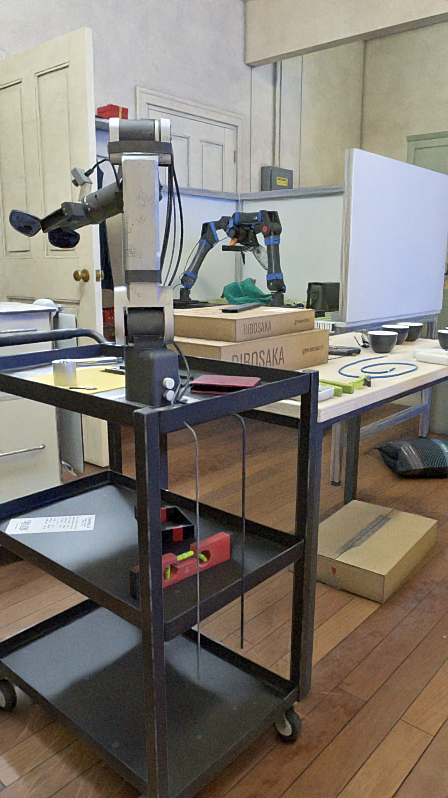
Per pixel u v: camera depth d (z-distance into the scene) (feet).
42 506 4.700
